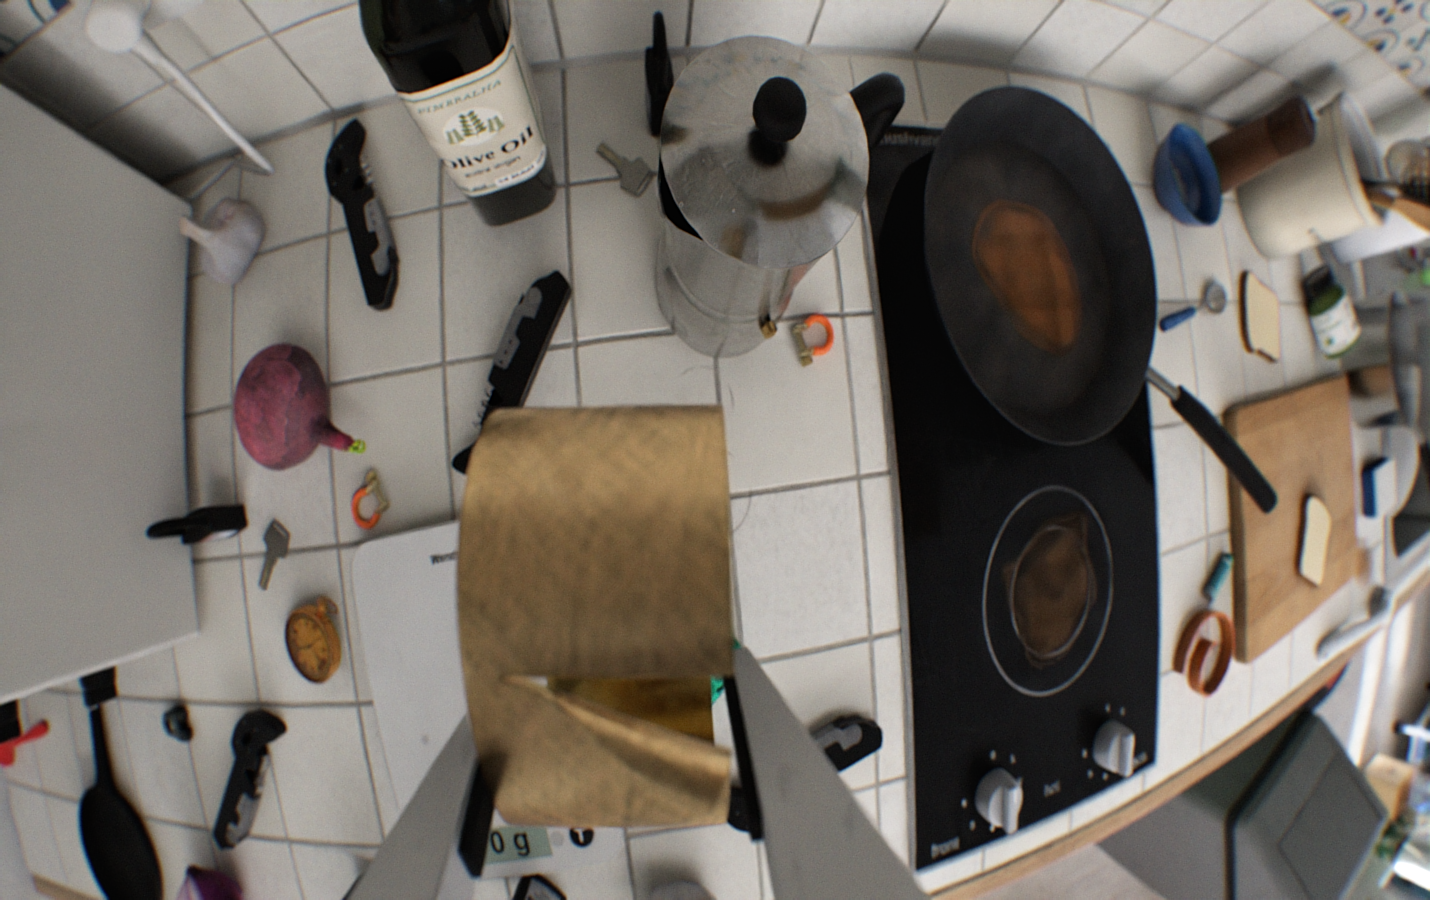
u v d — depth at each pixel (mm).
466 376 386
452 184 389
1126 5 342
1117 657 430
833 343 415
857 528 412
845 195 229
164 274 315
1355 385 472
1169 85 437
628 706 119
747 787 78
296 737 361
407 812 75
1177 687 445
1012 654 418
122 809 329
